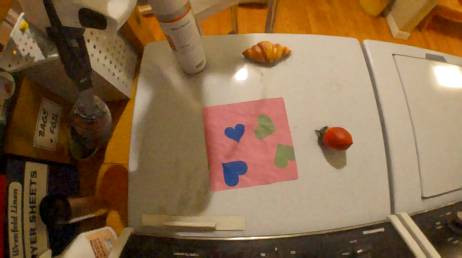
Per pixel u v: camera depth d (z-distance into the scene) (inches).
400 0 55.80
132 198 17.82
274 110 19.48
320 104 19.58
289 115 19.38
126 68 22.67
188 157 18.67
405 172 17.57
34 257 12.50
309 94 19.86
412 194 16.95
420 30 64.63
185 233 16.98
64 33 5.04
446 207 15.43
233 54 21.20
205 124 19.34
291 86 20.12
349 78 20.24
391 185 17.82
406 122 18.87
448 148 17.78
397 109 19.26
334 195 17.42
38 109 16.07
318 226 16.80
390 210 17.58
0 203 10.25
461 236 11.60
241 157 18.50
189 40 15.47
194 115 19.64
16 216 11.75
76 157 20.04
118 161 22.09
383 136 19.44
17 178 12.59
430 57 22.03
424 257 11.14
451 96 19.40
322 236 15.63
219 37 21.83
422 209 16.47
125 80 22.59
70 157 20.92
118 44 20.46
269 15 37.54
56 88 18.94
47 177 16.37
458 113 18.80
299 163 18.26
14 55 16.06
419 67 20.46
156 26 66.63
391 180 17.87
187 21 13.64
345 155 18.28
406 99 19.54
